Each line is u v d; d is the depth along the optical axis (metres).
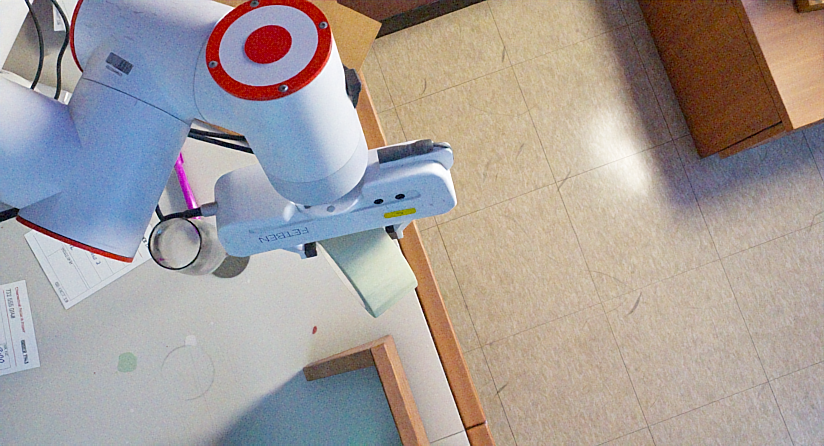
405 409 0.785
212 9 0.521
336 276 0.988
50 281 0.986
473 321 1.895
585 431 1.869
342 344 0.980
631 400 1.877
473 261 1.909
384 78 1.955
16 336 0.979
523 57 1.960
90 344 0.979
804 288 1.904
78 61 0.547
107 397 0.973
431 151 0.621
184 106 0.528
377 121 1.008
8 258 0.990
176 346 0.979
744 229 1.918
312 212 0.629
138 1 0.526
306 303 0.985
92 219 0.511
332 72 0.494
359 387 0.974
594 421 1.872
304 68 0.478
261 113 0.487
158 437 0.968
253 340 0.980
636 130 1.942
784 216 1.921
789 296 1.902
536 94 1.951
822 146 1.939
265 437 0.968
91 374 0.976
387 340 0.850
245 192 0.634
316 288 0.986
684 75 1.859
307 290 0.986
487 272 1.907
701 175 1.931
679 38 1.816
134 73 0.517
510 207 1.923
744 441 1.867
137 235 0.540
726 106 1.707
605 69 1.958
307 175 0.553
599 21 1.970
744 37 1.534
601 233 1.917
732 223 1.919
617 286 1.904
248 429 0.969
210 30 0.507
